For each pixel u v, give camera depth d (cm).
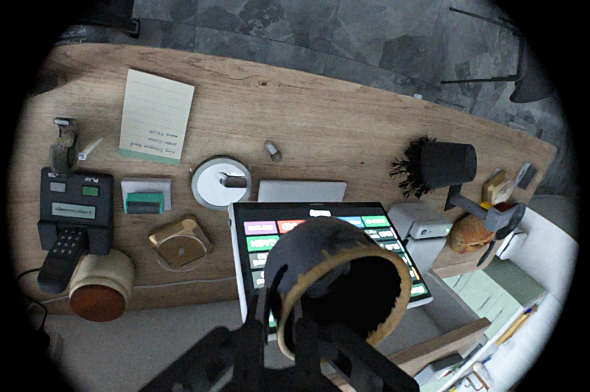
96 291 41.1
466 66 143.0
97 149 40.7
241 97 44.7
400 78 133.5
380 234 52.8
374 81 129.7
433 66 135.9
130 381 47.5
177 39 92.6
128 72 36.1
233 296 71.2
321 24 106.9
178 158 45.8
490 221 66.3
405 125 60.0
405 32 120.4
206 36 95.5
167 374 11.1
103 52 33.9
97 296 41.7
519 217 104.6
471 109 162.6
